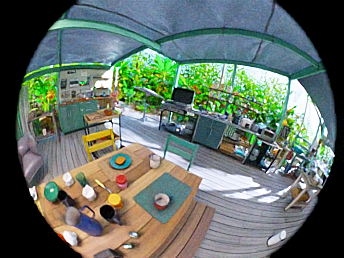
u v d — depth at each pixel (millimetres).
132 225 297
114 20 583
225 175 1704
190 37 1355
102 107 2730
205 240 558
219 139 2278
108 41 1094
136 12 561
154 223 344
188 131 2817
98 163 611
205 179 1578
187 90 2954
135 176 631
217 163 2058
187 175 745
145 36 1273
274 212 624
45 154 684
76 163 1095
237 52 1455
